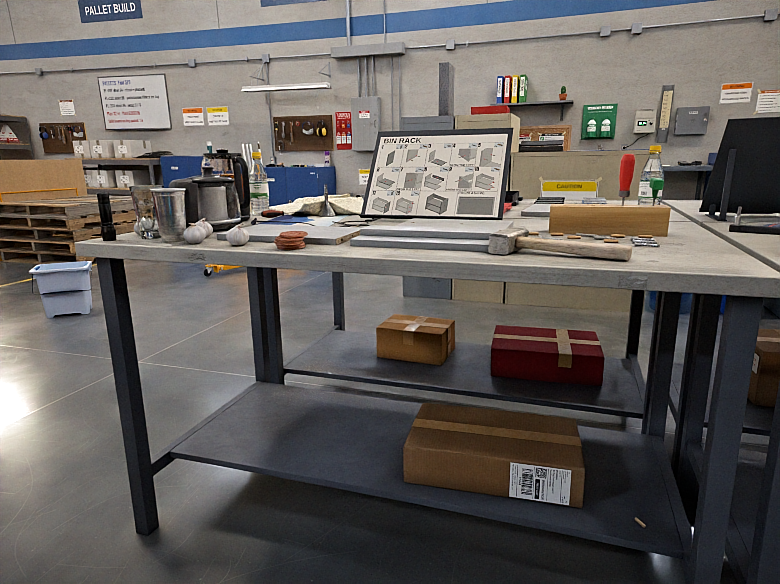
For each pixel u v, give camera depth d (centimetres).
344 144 721.7
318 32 697.2
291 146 744.9
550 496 135.3
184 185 143.3
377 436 169.0
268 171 705.1
